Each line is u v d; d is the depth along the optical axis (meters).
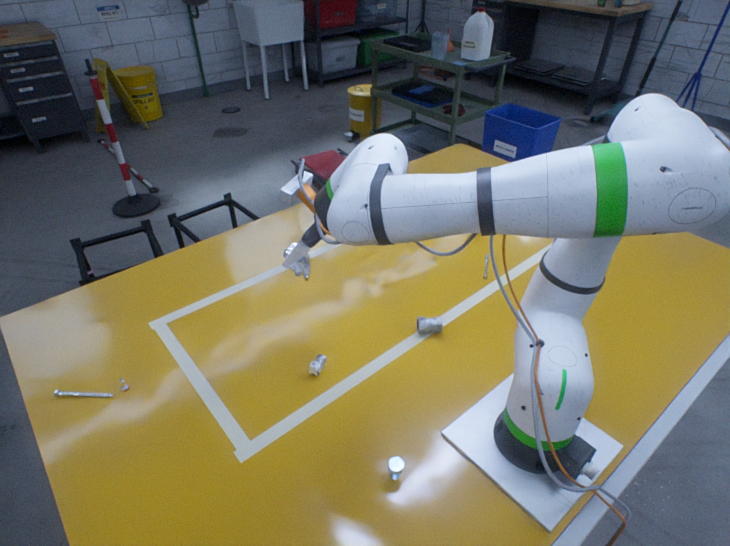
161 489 0.910
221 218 3.094
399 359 1.169
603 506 0.884
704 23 4.084
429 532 0.846
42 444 0.988
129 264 2.699
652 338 1.223
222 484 0.918
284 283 1.407
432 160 2.085
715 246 1.551
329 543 0.832
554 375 0.799
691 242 1.570
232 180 3.524
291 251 0.958
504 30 4.944
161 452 0.972
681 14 4.180
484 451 0.959
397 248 1.549
